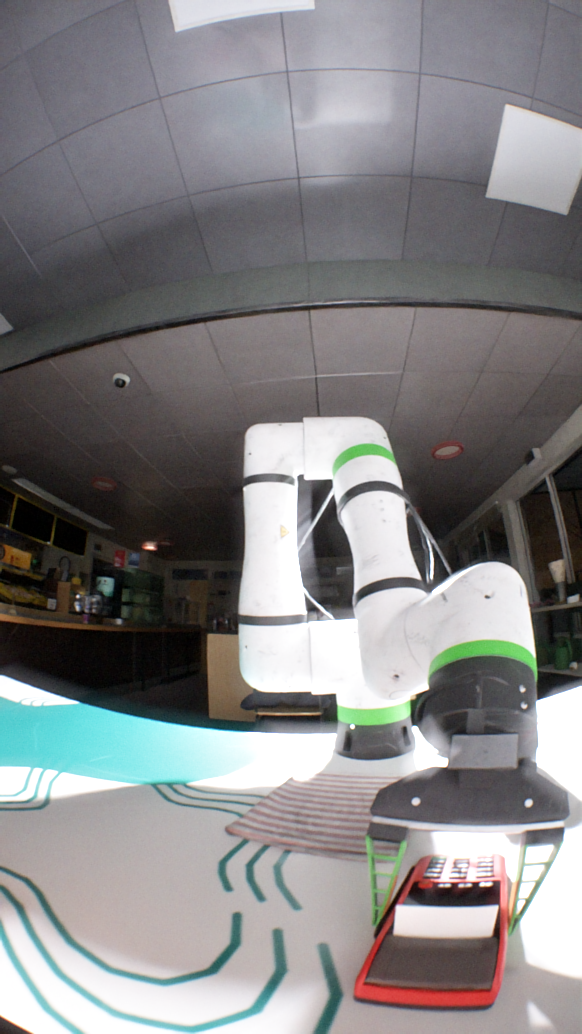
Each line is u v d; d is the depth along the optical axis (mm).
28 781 229
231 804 309
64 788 249
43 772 267
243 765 444
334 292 1790
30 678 1918
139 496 4273
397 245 1809
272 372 2272
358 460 601
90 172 1149
